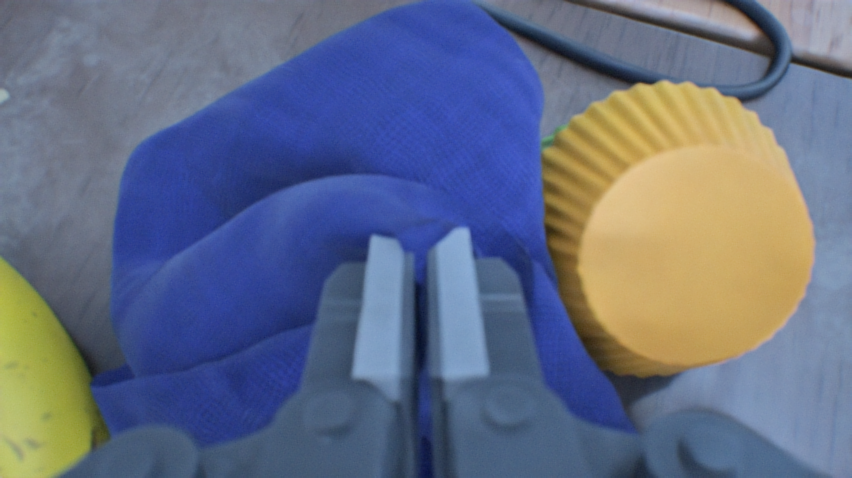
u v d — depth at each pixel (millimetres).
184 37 208
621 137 130
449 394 71
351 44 139
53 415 127
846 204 193
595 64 206
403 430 74
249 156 143
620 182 121
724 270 122
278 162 141
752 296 122
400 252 93
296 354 115
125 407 128
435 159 127
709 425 61
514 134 130
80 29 208
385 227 96
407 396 71
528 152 129
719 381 169
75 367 140
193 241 166
